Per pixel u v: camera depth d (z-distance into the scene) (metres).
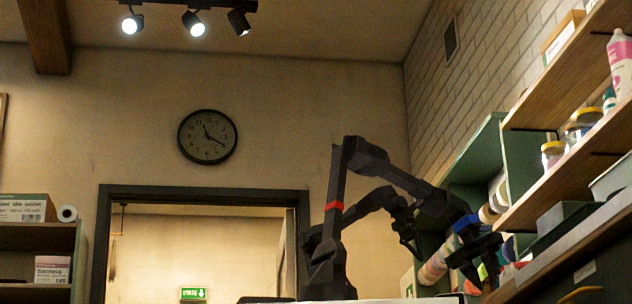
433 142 4.541
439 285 4.052
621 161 1.661
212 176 4.732
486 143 3.238
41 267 3.982
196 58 5.016
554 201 2.562
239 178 4.753
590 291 1.432
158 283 7.253
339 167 1.953
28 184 4.541
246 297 1.740
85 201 4.555
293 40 4.955
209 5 4.167
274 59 5.100
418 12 4.733
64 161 4.626
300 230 4.678
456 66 4.216
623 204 1.317
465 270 2.069
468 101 4.008
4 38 4.830
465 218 2.112
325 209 1.928
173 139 4.783
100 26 4.752
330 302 1.583
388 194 2.406
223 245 7.483
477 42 3.916
